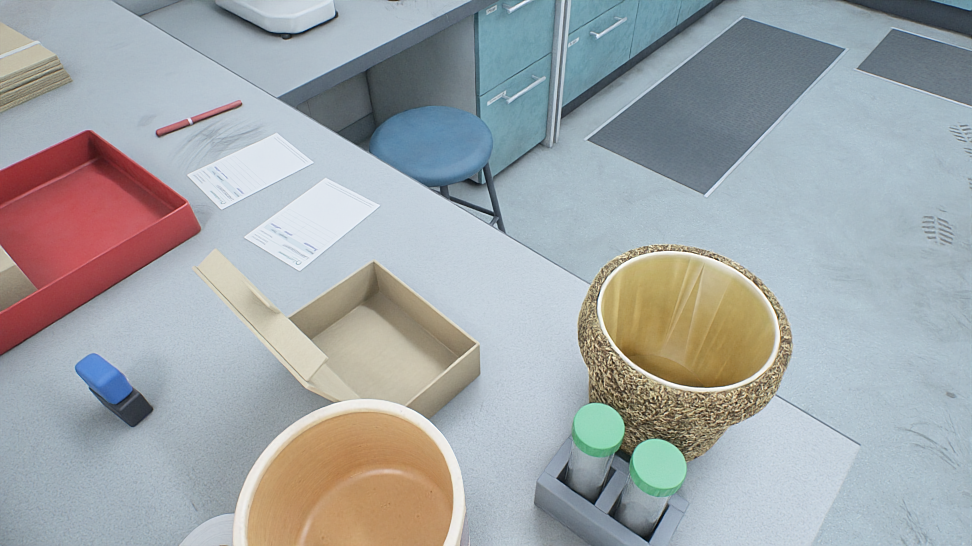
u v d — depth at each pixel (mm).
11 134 960
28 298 666
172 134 955
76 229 805
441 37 1897
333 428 486
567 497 510
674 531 491
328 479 533
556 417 616
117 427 613
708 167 2314
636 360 645
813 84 2701
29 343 685
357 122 2379
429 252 775
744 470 576
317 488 527
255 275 751
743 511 550
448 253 773
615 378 486
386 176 879
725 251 2018
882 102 2605
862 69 2783
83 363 577
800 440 596
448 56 1926
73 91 1044
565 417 616
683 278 575
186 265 764
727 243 2043
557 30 2062
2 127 973
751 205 2170
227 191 858
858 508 1443
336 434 494
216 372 656
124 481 575
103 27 1203
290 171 887
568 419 614
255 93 1033
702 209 2159
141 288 739
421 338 680
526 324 696
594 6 2190
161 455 593
